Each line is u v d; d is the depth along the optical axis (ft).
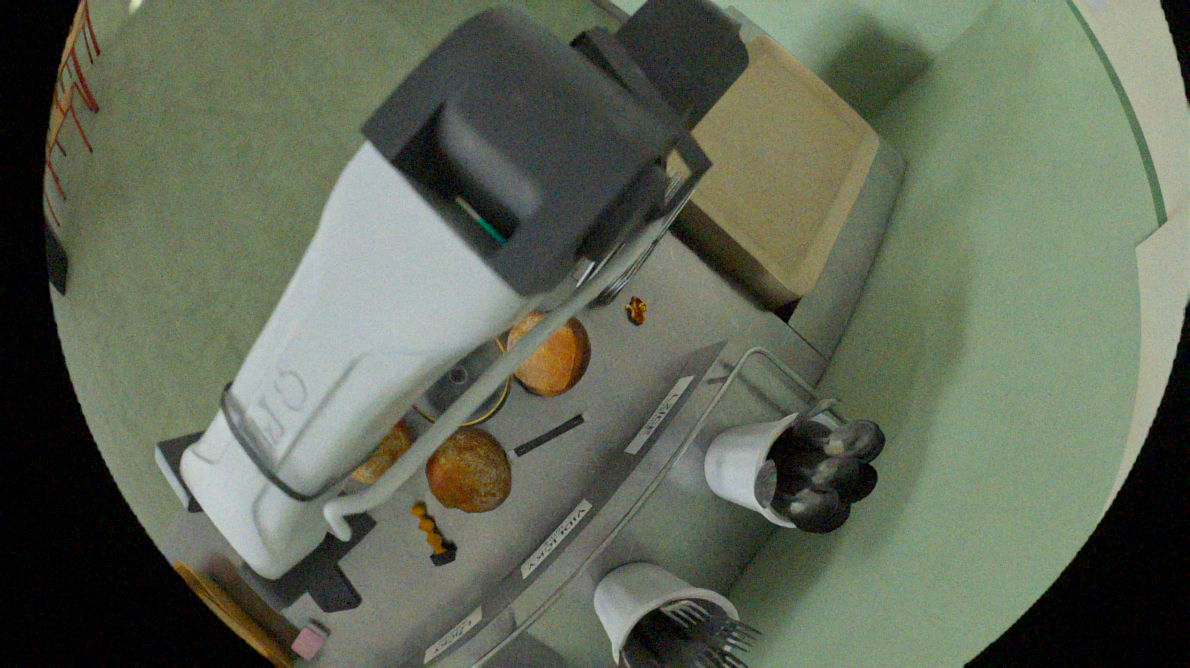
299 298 0.347
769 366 2.015
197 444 0.319
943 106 3.021
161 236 3.409
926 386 1.322
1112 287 0.679
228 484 0.300
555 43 0.412
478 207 0.405
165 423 2.550
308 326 0.337
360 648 0.902
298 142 4.515
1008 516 0.576
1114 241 0.748
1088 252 0.871
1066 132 1.285
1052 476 0.526
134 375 2.543
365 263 0.347
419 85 0.371
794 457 1.380
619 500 1.320
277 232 4.028
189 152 3.938
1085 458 0.441
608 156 0.364
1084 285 0.825
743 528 1.361
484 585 1.273
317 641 0.778
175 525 0.747
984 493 0.724
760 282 2.147
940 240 1.931
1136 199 0.678
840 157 2.607
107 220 3.016
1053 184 1.248
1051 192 1.240
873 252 2.515
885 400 1.485
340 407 0.332
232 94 4.446
